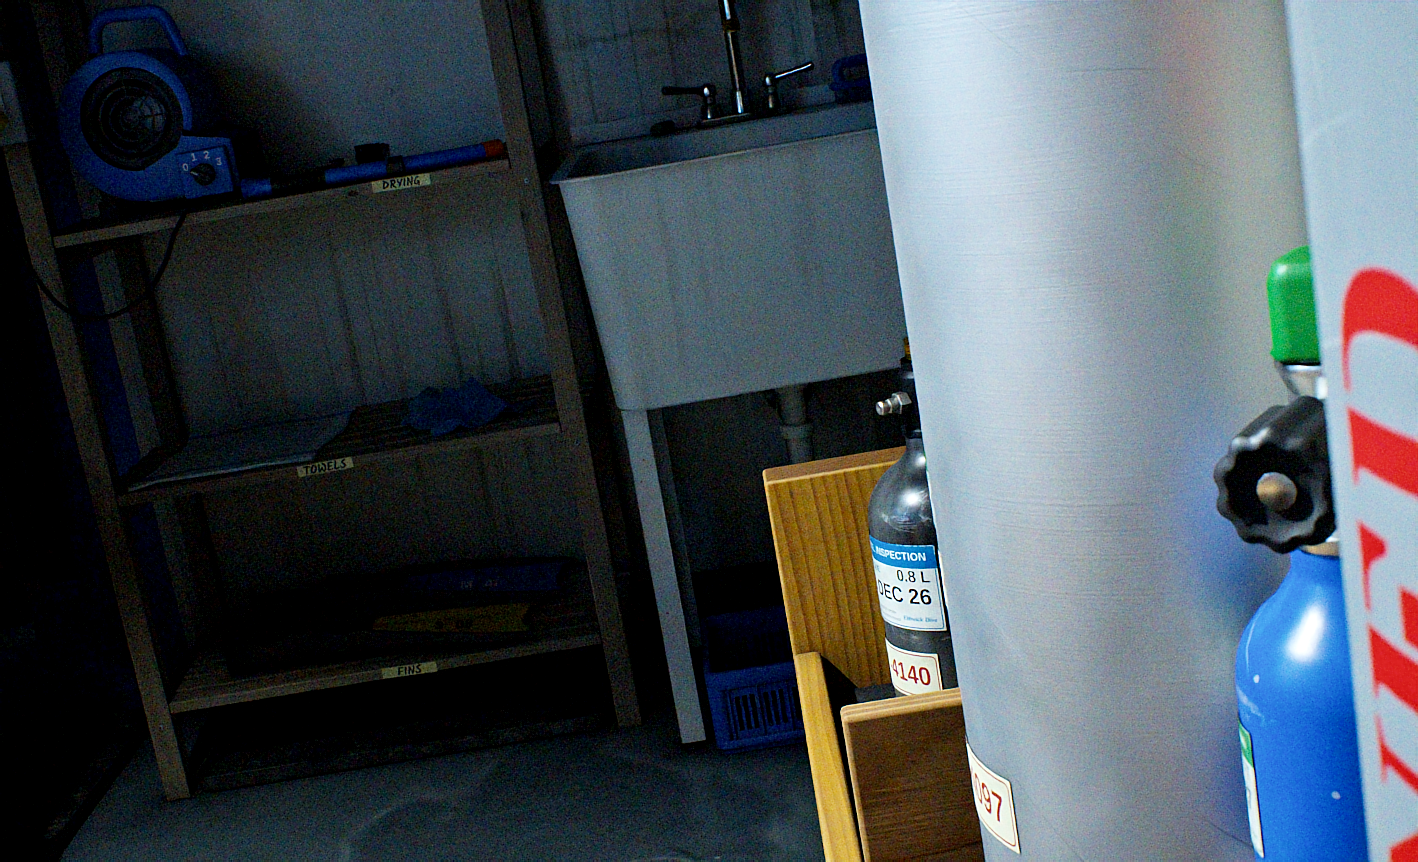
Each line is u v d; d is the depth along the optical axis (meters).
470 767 2.918
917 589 1.054
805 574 1.279
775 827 2.530
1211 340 0.635
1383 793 0.248
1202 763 0.672
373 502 3.324
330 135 3.179
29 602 3.294
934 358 0.698
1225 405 0.640
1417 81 0.200
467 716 3.126
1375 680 0.240
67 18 3.091
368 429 3.049
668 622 2.791
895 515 1.052
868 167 2.598
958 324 0.678
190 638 3.377
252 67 3.152
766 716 2.779
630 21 3.139
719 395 2.689
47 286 2.804
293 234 3.216
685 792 2.690
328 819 2.814
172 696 2.985
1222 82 0.617
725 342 2.666
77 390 2.840
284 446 3.008
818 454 3.310
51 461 3.225
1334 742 0.549
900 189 0.693
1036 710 0.701
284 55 3.148
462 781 2.869
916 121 0.668
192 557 3.300
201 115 2.925
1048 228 0.640
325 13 3.133
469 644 2.954
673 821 2.603
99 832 2.916
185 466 2.986
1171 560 0.656
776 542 1.274
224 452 3.046
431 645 2.960
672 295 2.645
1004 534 0.688
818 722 1.166
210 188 2.870
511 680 3.260
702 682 3.106
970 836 0.912
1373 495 0.231
